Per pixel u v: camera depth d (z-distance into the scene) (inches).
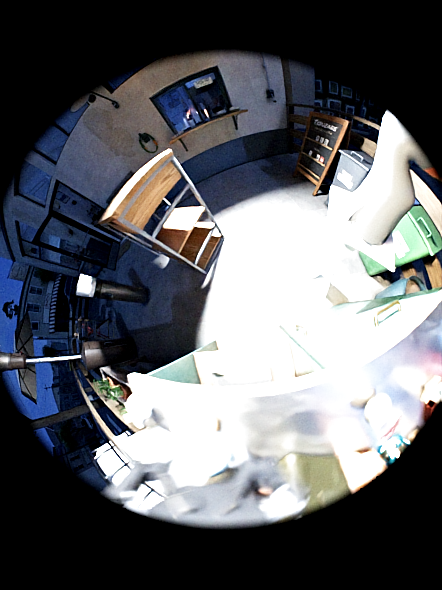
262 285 40.00
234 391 6.99
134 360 46.24
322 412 3.97
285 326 26.72
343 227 10.19
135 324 60.99
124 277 76.90
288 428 4.41
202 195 62.03
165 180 17.67
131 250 81.16
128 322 64.57
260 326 37.66
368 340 5.48
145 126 19.48
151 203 18.26
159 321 53.45
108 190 44.23
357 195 6.75
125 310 68.23
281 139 37.77
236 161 55.75
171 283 54.72
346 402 3.48
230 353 22.07
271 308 37.55
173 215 37.00
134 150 29.87
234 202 51.68
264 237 42.87
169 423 7.42
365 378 3.41
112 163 29.76
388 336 3.96
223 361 22.18
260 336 33.80
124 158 31.25
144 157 36.92
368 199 5.47
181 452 2.07
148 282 62.09
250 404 5.88
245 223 46.98
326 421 3.56
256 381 18.85
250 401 5.94
